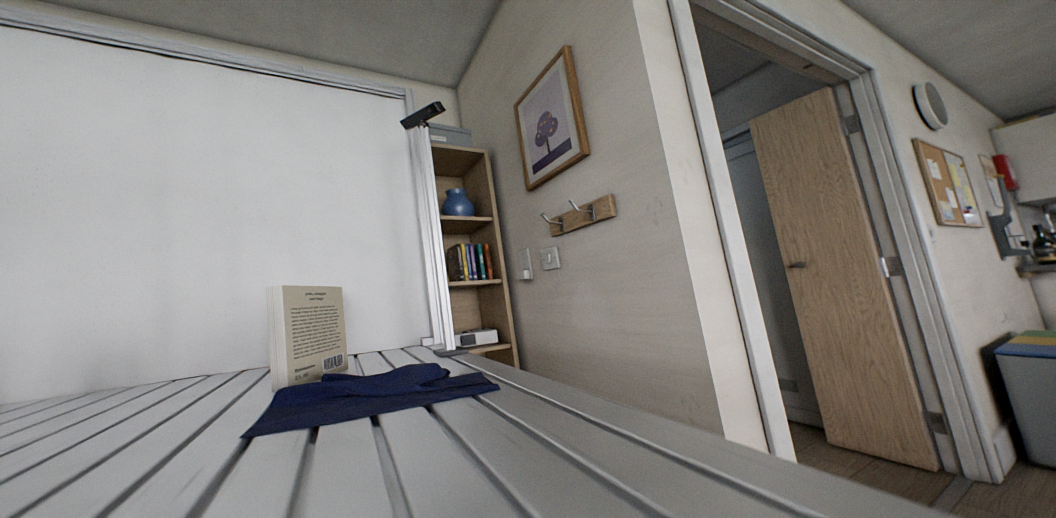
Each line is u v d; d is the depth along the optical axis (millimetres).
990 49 1723
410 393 424
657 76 693
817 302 1472
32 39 675
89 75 707
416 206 959
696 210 672
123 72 732
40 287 619
